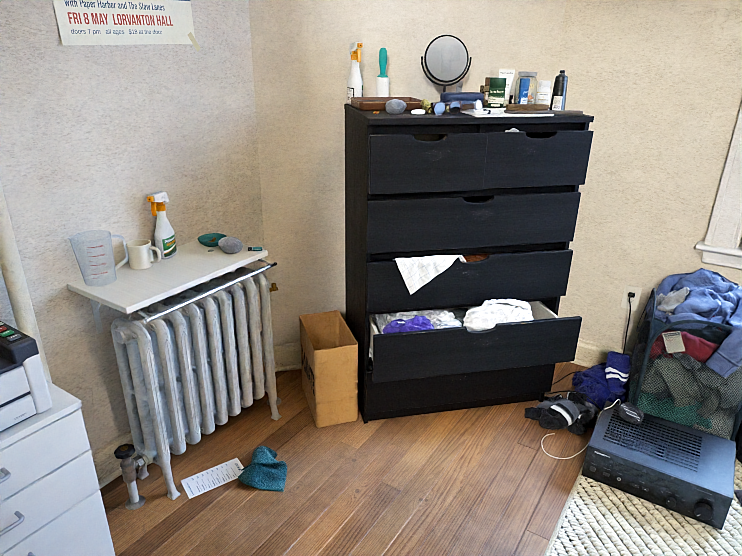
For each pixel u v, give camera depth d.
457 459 2.041
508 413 2.303
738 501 1.871
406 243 1.924
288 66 2.100
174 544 1.676
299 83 2.132
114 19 1.589
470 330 2.007
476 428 2.210
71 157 1.577
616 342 2.566
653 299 2.129
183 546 1.669
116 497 1.845
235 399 2.012
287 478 1.938
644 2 2.081
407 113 1.874
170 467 1.817
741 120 2.011
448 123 1.788
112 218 1.729
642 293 2.430
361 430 2.187
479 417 2.275
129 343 1.650
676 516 1.806
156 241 1.816
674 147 2.181
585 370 2.430
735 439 2.056
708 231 2.185
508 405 2.355
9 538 1.240
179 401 1.869
